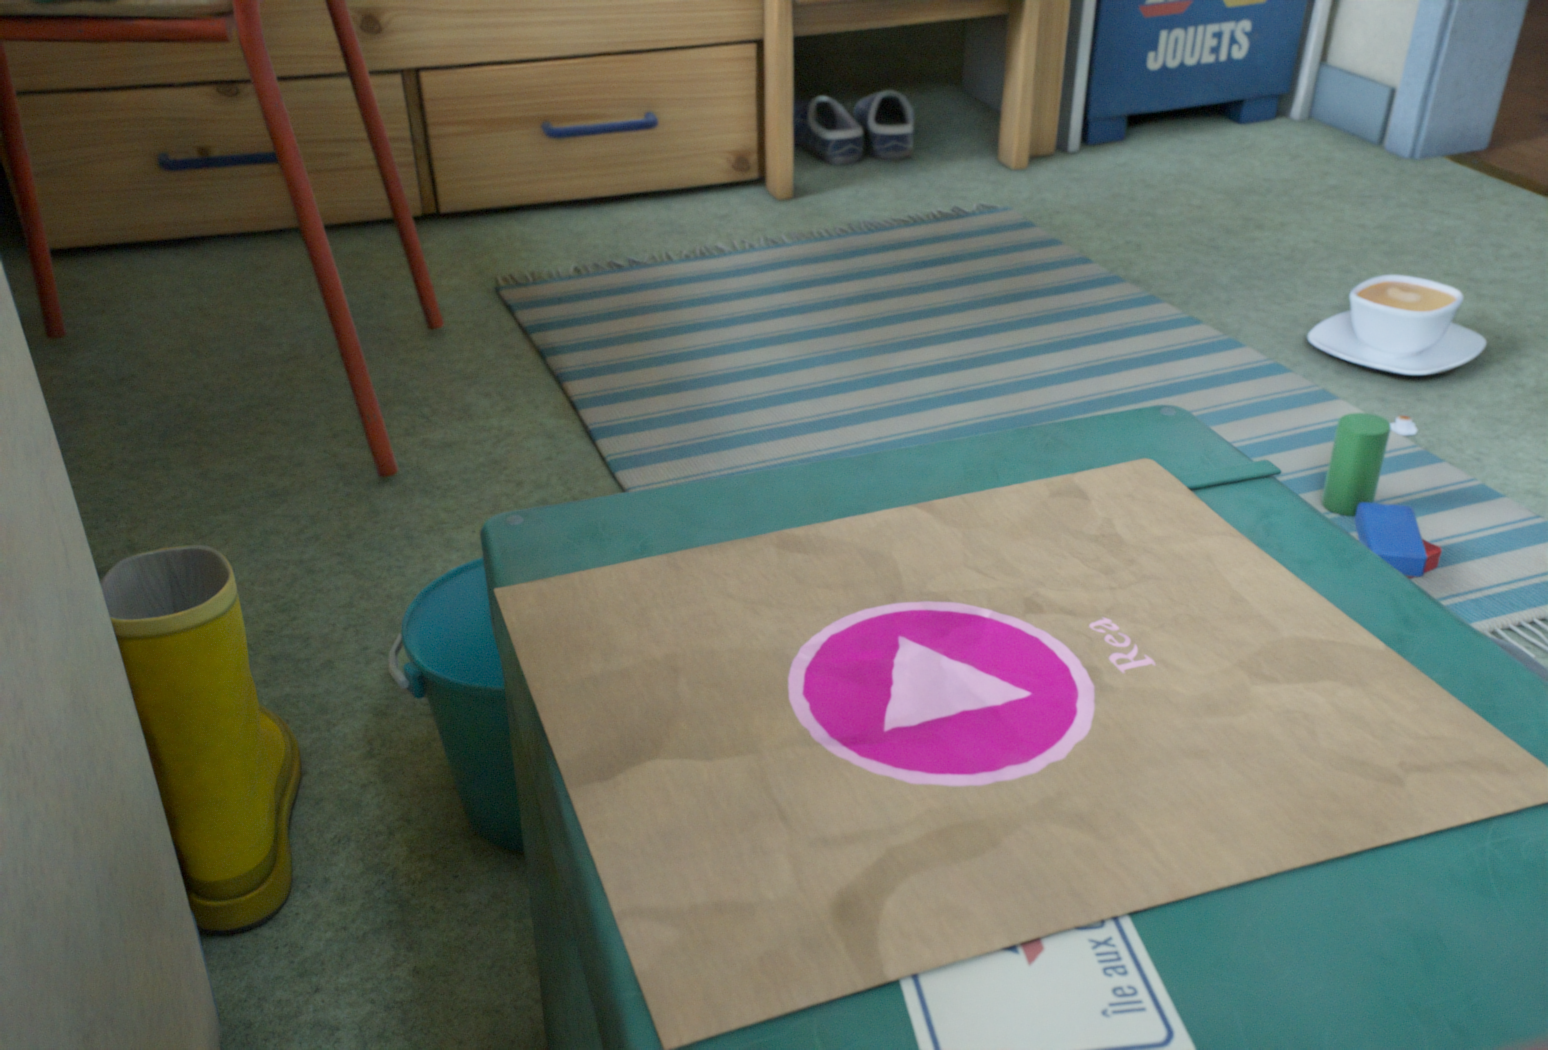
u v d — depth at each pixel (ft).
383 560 4.226
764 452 4.694
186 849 2.919
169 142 6.162
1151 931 1.518
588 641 1.958
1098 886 1.560
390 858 3.198
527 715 1.937
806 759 1.745
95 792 2.058
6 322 2.034
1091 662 1.898
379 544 4.301
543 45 6.389
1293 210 6.526
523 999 2.864
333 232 6.550
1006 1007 1.436
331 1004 2.871
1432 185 6.725
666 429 4.848
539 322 5.623
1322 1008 1.438
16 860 1.626
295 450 4.809
